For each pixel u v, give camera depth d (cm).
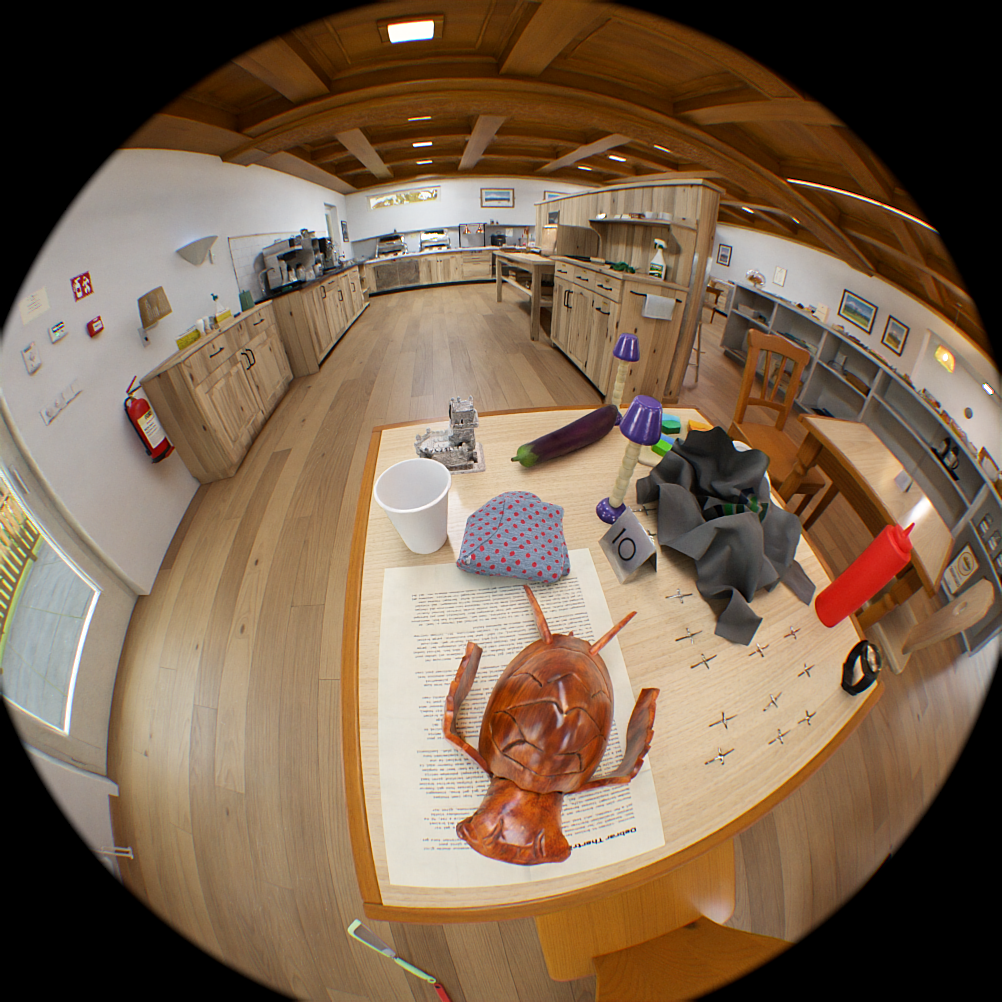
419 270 533.1
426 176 398.2
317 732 79.7
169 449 120.0
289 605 111.1
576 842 16.9
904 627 42.1
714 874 22.1
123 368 82.7
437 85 84.5
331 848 52.8
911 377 176.7
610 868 14.6
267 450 184.3
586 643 27.2
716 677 25.7
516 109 126.3
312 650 99.4
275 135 87.3
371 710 25.3
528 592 30.0
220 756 65.4
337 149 192.9
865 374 148.6
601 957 13.6
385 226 485.6
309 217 287.7
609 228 195.1
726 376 269.0
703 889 20.4
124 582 94.7
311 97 62.9
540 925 21.4
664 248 146.9
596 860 15.3
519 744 17.9
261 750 71.4
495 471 46.9
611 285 153.9
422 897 13.0
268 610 108.8
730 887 18.4
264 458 178.3
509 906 12.7
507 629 31.1
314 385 248.8
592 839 16.9
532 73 74.9
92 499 70.3
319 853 50.5
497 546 32.3
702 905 17.6
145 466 111.2
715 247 536.9
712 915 14.7
